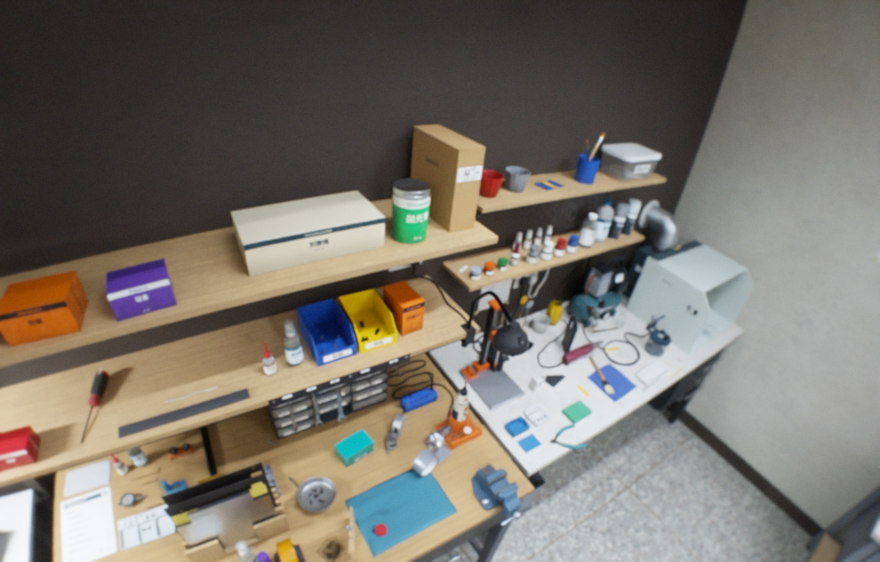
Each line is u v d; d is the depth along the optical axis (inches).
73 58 24.46
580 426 54.73
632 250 82.14
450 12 37.65
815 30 52.02
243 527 36.73
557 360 64.97
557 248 58.96
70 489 39.15
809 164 59.12
